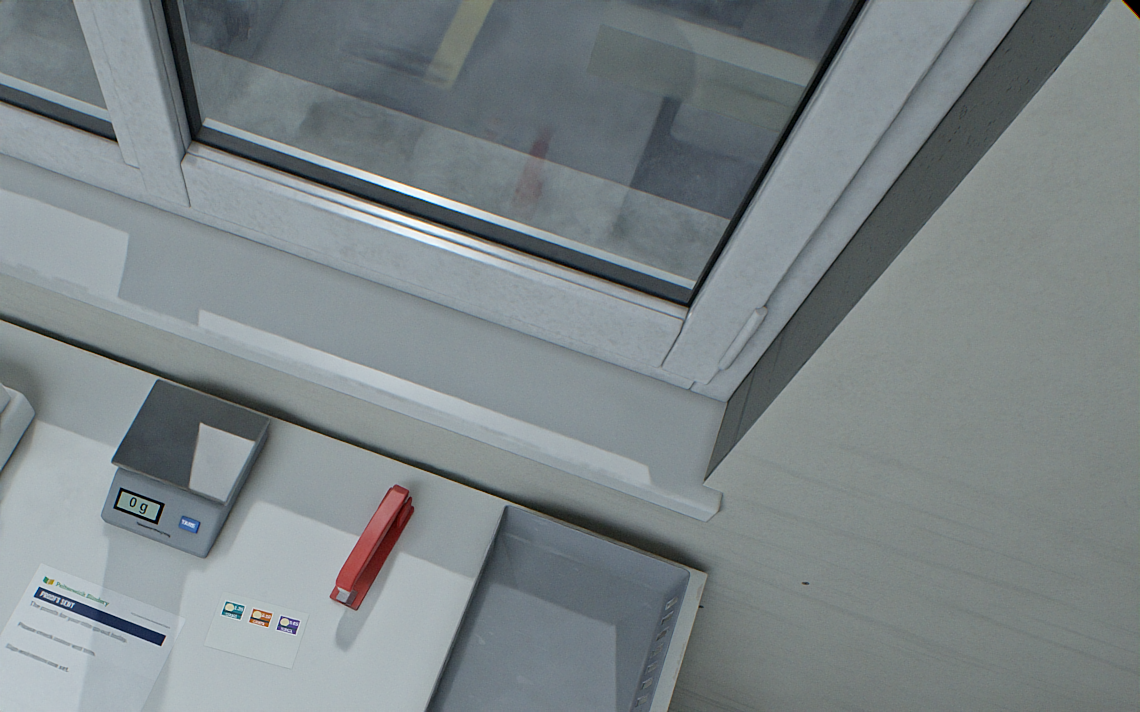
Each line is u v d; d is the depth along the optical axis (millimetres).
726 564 998
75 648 928
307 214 844
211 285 922
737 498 869
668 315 813
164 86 772
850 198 643
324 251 885
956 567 839
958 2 492
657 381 906
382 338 909
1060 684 970
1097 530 722
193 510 945
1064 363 586
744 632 1144
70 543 965
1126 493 673
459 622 883
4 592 945
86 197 952
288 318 913
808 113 584
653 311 811
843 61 544
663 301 814
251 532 977
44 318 1060
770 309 764
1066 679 955
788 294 742
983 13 507
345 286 928
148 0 705
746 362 834
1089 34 409
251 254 936
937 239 537
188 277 924
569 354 912
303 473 1001
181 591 952
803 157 609
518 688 928
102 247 932
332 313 917
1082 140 456
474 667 934
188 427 958
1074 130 453
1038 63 455
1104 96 432
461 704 921
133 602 946
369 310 920
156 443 950
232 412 965
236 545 971
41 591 946
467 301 875
